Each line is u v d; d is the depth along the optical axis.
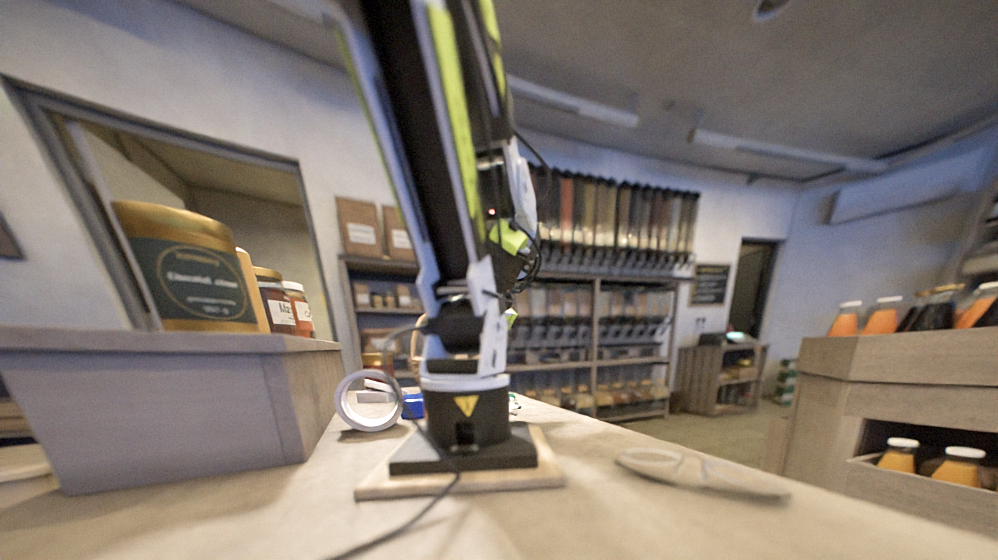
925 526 0.233
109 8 1.969
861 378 1.195
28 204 1.982
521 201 0.412
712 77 2.464
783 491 0.255
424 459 0.302
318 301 4.532
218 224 0.367
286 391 0.361
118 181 2.270
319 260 2.501
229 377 0.341
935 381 1.070
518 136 0.358
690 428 3.342
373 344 2.476
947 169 3.598
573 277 2.907
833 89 2.760
